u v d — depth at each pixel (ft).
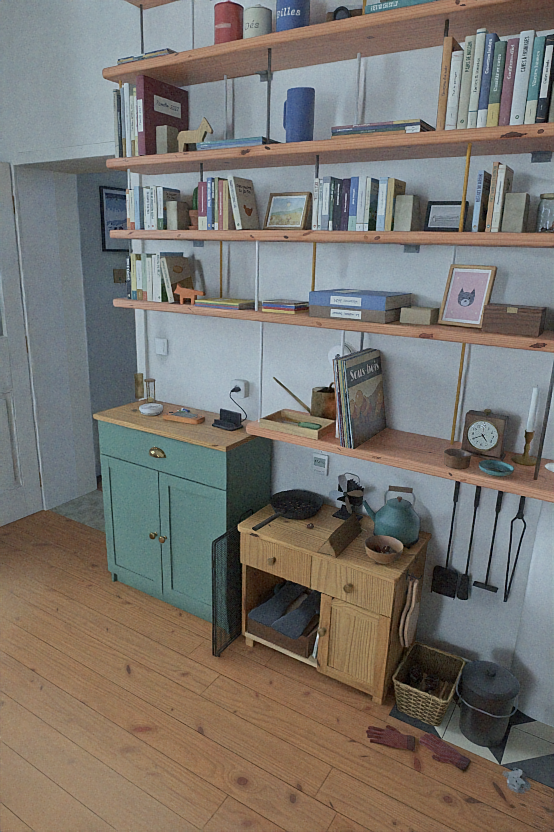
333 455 7.932
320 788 5.922
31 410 11.327
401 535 6.913
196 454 7.713
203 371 8.846
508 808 5.733
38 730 6.529
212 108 7.677
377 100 6.495
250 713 6.882
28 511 11.693
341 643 7.060
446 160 6.252
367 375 6.842
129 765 6.123
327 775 6.077
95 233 12.637
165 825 5.481
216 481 7.631
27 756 6.183
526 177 5.873
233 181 6.851
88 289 12.748
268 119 6.435
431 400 6.990
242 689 7.262
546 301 6.047
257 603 8.161
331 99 6.778
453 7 5.095
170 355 9.140
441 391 6.896
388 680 6.957
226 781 5.973
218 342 8.556
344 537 6.972
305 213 6.758
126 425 8.251
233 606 8.268
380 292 6.751
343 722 6.784
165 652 7.894
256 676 7.494
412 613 6.800
